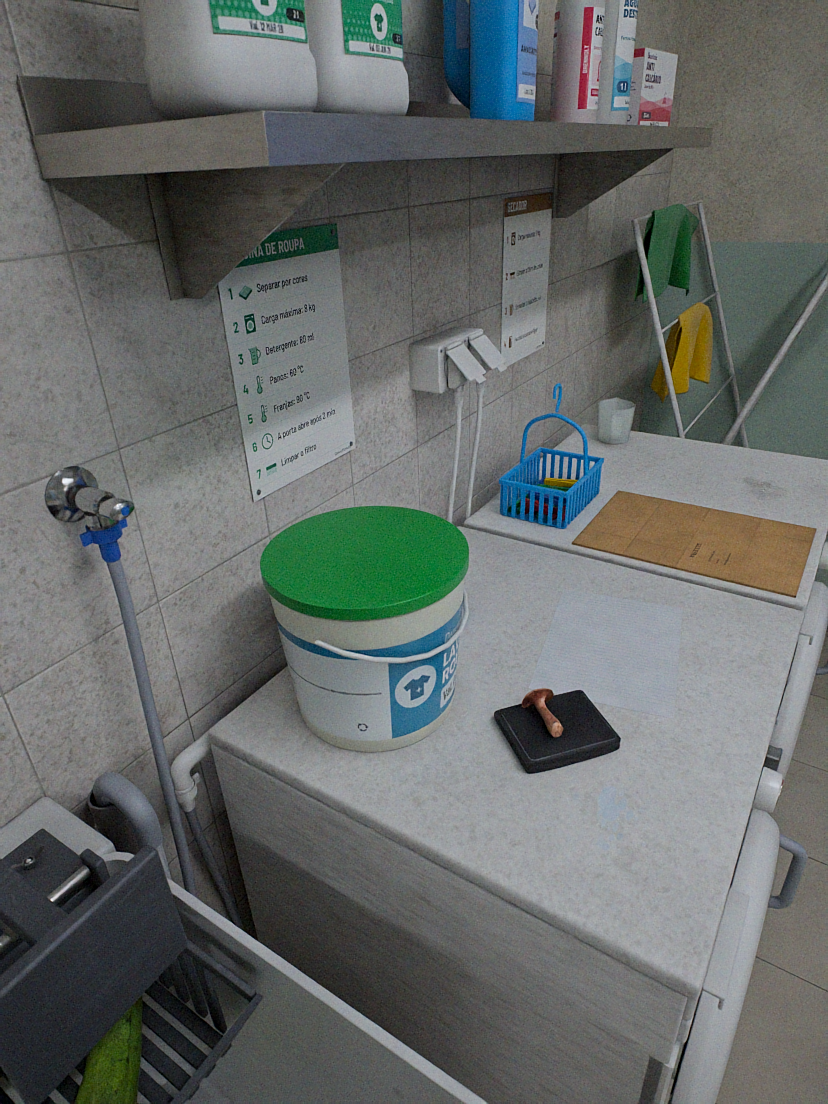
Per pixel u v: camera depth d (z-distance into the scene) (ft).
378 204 3.050
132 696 2.542
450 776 2.414
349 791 2.376
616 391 6.632
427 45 3.073
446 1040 2.676
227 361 2.545
